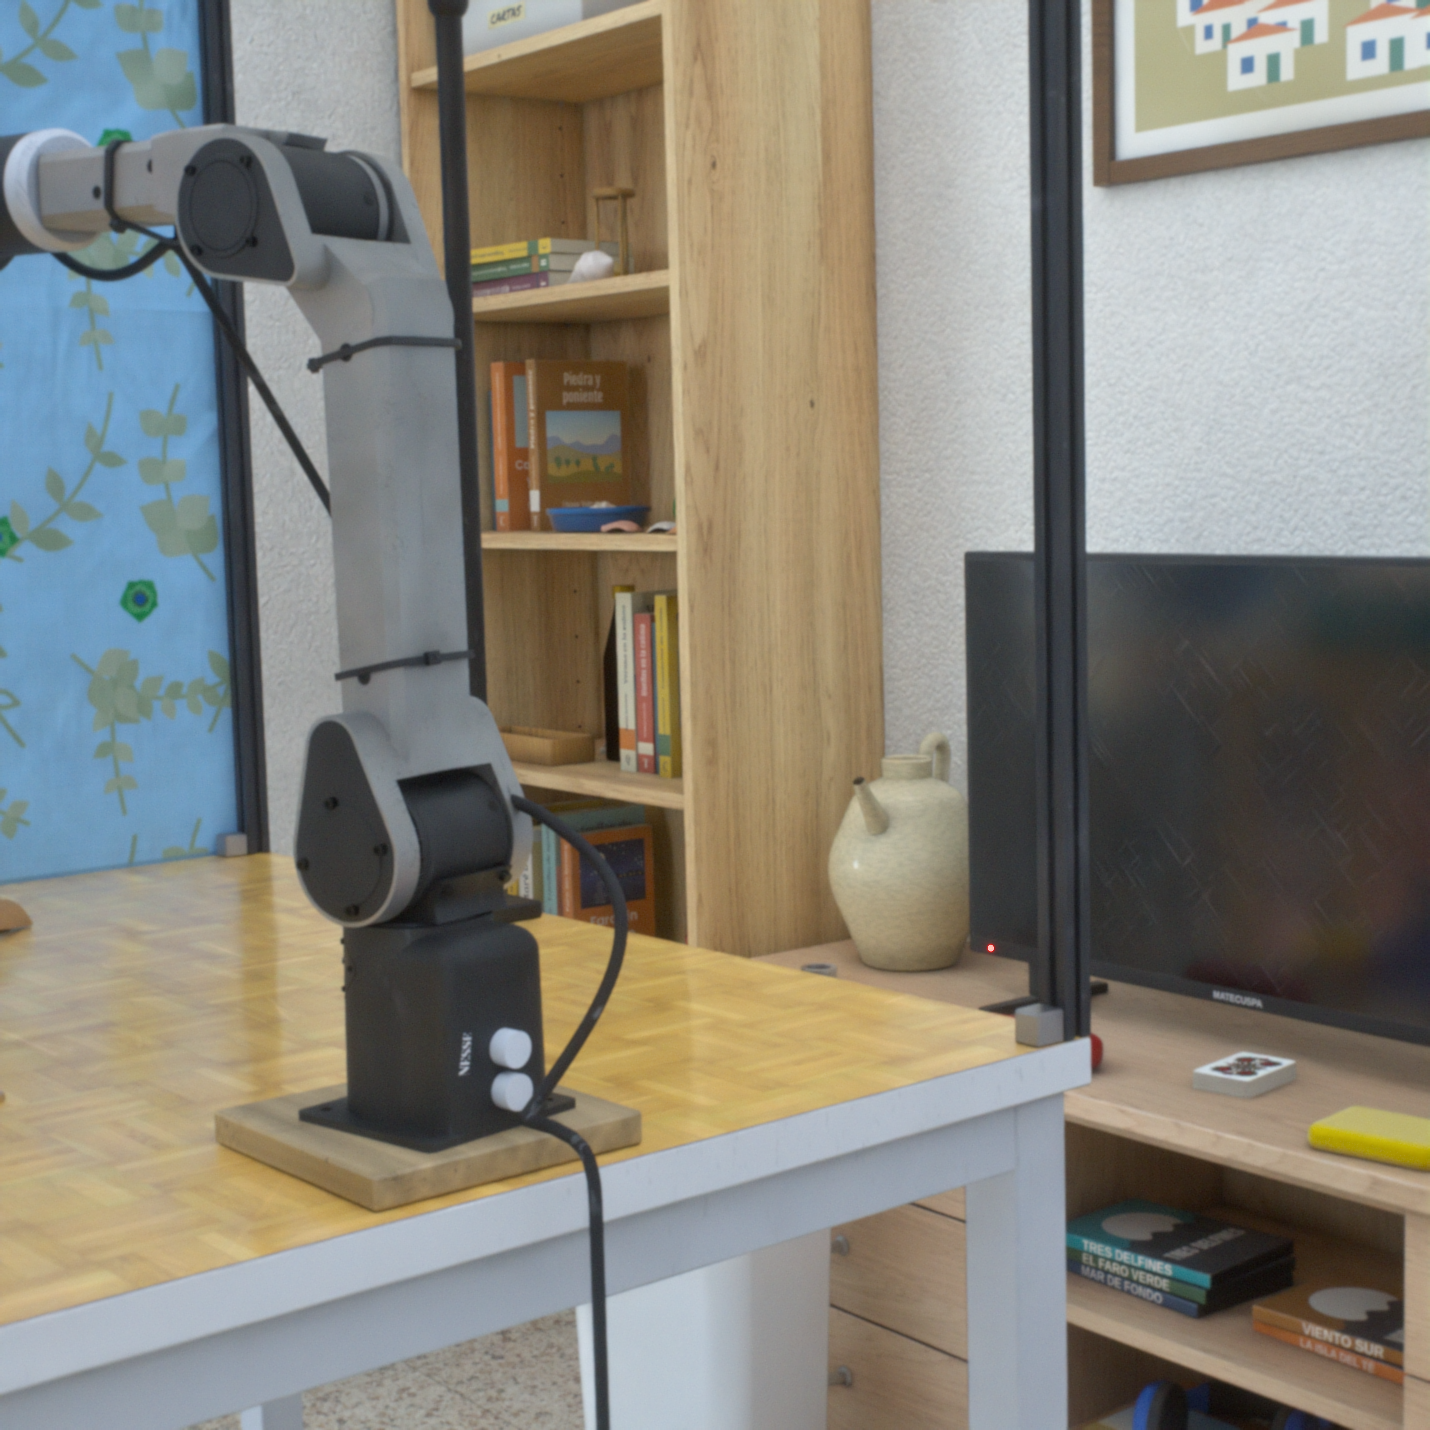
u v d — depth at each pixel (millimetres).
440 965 970
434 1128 981
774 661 2693
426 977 976
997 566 2366
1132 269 2432
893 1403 2304
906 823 2524
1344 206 2214
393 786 974
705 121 2579
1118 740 2254
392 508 974
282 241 964
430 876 985
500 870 1017
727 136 2599
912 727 2768
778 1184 1072
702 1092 1105
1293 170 2258
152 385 1797
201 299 1819
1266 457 2314
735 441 2636
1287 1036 2232
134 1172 1000
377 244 1004
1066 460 1153
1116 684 2249
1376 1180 1796
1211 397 2363
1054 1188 1199
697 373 2596
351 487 981
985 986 2482
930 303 2681
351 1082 1010
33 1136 1060
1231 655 2133
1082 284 1153
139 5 1770
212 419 1832
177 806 1834
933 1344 2248
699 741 2633
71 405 1755
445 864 991
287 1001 1324
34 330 1733
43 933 1549
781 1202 1074
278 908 1618
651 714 2843
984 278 2607
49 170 1077
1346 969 2059
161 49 1784
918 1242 2253
